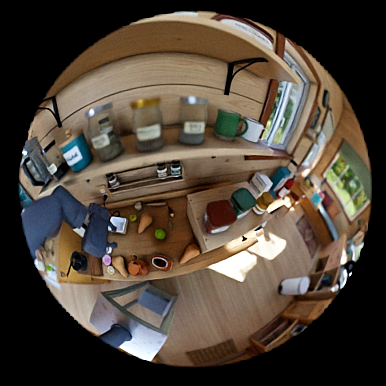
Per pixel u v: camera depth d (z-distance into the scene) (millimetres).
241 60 139
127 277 327
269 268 1035
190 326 520
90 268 232
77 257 222
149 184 473
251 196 371
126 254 413
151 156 226
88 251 148
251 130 322
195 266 428
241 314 611
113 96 187
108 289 643
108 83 140
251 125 309
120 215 552
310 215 1543
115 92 180
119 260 343
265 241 1336
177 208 636
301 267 901
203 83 254
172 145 261
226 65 196
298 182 1195
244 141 341
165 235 481
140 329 133
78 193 384
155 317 558
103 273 300
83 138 153
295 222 1553
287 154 755
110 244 229
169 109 307
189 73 213
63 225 395
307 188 1186
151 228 534
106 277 292
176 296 772
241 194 373
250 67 170
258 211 410
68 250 357
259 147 330
